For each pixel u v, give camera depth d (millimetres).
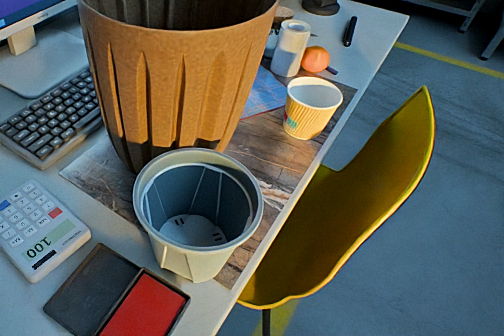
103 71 452
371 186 754
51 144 644
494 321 1188
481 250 1364
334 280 1279
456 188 1566
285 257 832
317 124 648
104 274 498
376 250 1360
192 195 537
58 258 499
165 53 391
